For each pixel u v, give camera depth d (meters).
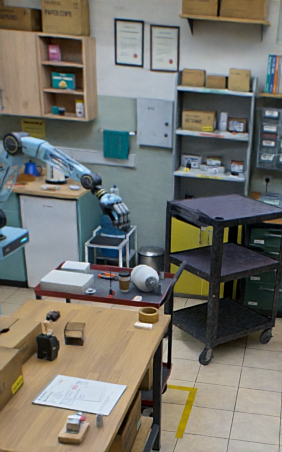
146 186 5.124
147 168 5.049
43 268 4.985
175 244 4.952
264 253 4.675
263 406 3.746
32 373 2.327
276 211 4.014
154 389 3.065
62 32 4.375
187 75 4.439
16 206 4.730
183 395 3.790
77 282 3.126
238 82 4.401
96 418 2.028
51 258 4.933
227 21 4.313
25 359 2.393
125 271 3.163
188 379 3.975
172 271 5.073
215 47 4.546
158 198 5.163
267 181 4.942
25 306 2.882
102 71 4.720
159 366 2.994
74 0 4.270
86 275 3.227
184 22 4.489
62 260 4.930
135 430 2.982
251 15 4.176
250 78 4.597
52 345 2.399
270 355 4.378
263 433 3.483
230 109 4.722
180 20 4.485
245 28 4.461
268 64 4.362
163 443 3.323
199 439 3.383
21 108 4.641
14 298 4.941
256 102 4.700
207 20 4.447
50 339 2.379
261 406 3.744
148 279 3.117
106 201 2.860
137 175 5.088
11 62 4.487
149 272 3.136
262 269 4.123
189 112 4.551
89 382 2.286
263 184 5.002
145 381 3.415
